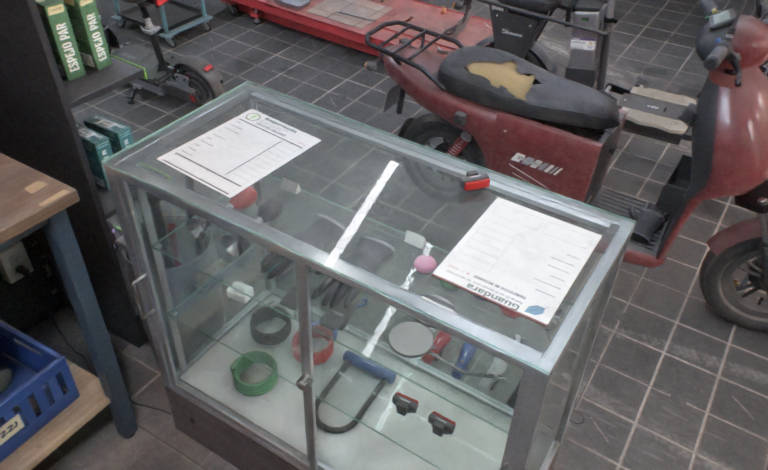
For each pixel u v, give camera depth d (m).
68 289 1.639
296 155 1.484
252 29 4.227
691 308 2.509
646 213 2.460
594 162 2.270
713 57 1.773
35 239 2.203
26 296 2.258
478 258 1.242
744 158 1.992
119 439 2.016
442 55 3.670
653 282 2.606
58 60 1.761
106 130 1.978
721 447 2.075
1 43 1.687
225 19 4.315
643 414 2.147
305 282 1.289
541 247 1.273
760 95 2.002
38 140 1.858
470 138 2.544
